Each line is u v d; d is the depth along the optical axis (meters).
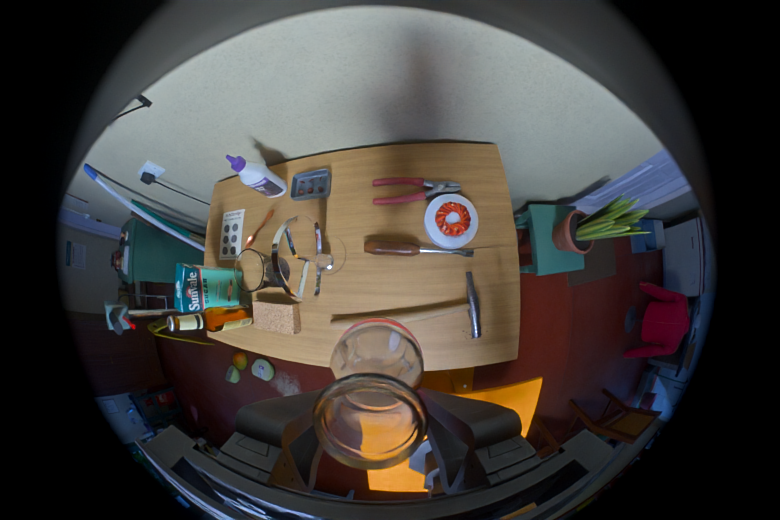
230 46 0.131
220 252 0.442
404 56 0.216
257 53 0.165
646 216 0.780
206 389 1.205
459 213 0.355
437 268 0.376
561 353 0.957
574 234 0.569
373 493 0.887
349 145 0.451
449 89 0.280
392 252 0.366
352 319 0.366
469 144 0.405
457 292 0.366
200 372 1.238
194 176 0.444
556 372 0.936
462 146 0.406
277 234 0.244
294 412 0.056
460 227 0.348
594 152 0.351
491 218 0.377
